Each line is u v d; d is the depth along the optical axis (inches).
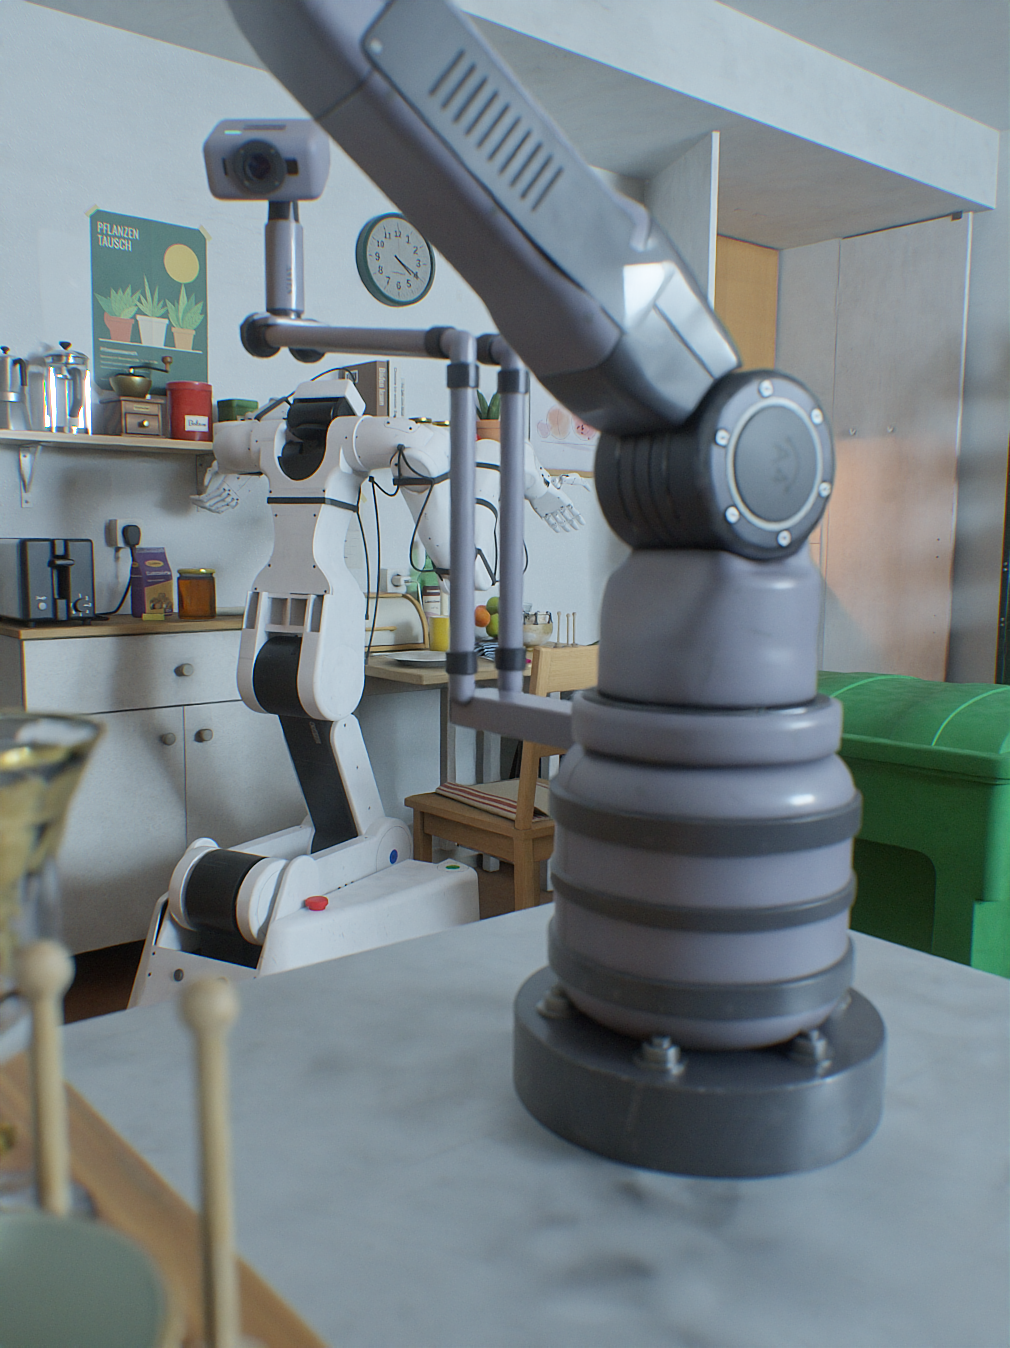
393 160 19.67
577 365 21.65
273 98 119.07
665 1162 22.08
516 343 22.34
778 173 149.93
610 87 121.72
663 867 22.34
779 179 152.44
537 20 109.66
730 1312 18.19
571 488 150.84
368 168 20.31
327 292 125.24
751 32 128.91
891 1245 19.95
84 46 106.70
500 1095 25.19
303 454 87.80
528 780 92.91
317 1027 28.58
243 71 116.73
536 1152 22.87
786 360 190.68
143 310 112.46
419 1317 18.01
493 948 34.16
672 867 22.28
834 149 140.52
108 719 100.27
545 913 37.37
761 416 22.30
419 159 19.22
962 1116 24.43
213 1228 9.31
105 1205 13.69
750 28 128.74
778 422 22.52
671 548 24.23
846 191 157.46
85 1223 8.61
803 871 22.51
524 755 92.89
